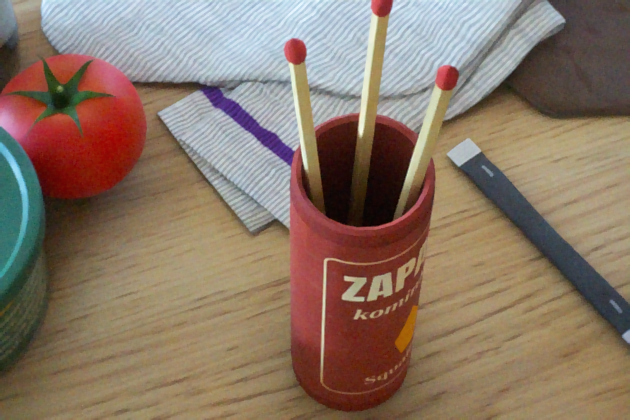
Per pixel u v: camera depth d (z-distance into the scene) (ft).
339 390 1.903
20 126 1.994
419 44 2.185
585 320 2.023
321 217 1.582
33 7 2.259
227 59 2.188
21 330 1.937
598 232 2.087
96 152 1.985
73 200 2.103
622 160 2.142
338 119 1.640
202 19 2.230
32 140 1.981
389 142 1.665
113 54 2.201
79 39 2.215
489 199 2.110
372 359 1.830
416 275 1.716
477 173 2.107
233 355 1.994
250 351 1.997
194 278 2.047
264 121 2.145
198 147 2.125
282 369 1.985
